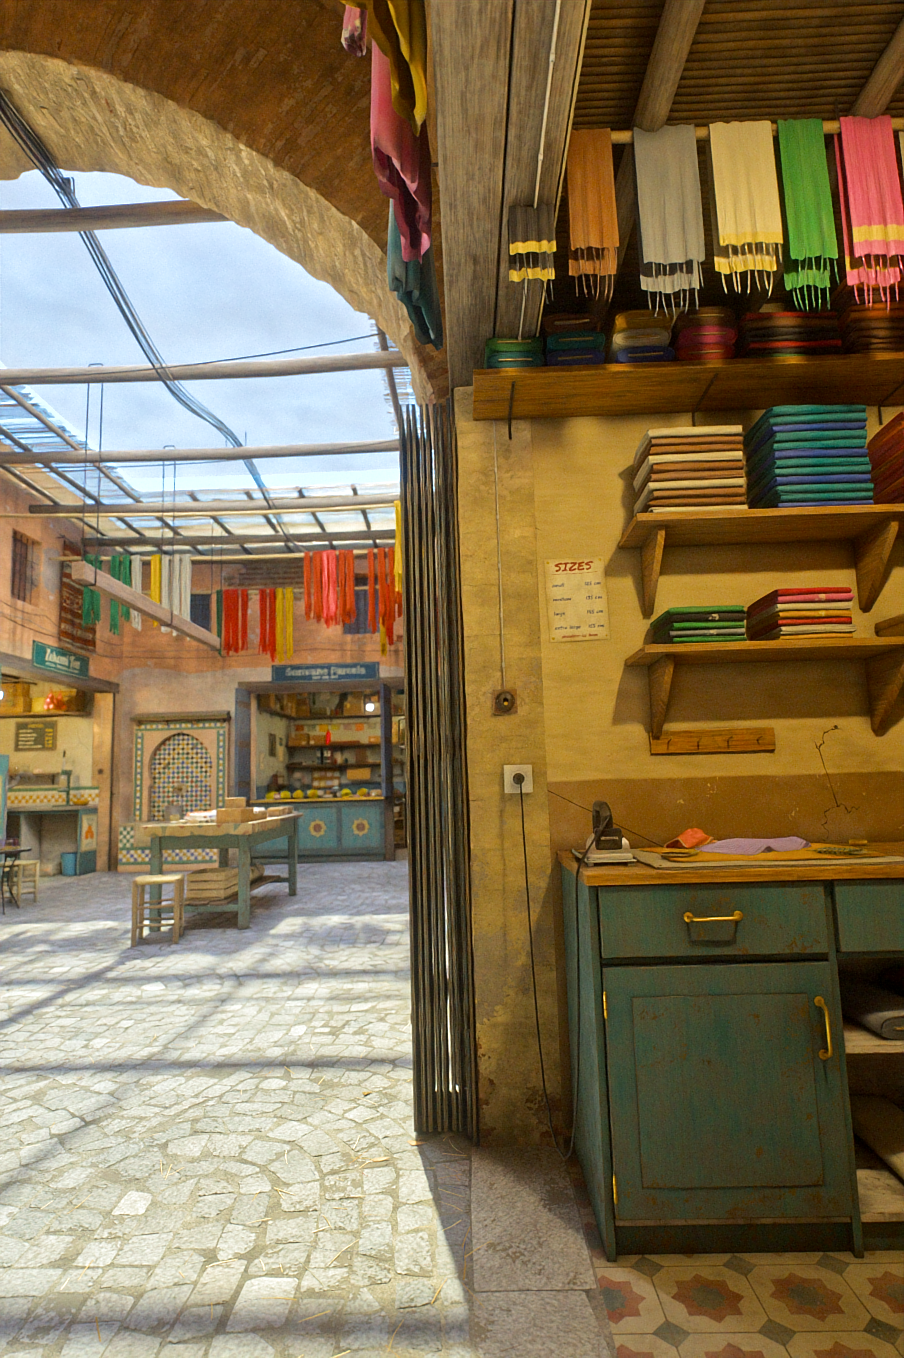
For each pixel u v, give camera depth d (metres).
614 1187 1.665
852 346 2.262
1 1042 3.253
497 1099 2.218
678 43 1.529
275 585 10.637
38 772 9.976
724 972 1.724
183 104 3.186
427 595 2.497
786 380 2.286
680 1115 1.684
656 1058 1.700
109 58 3.217
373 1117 2.424
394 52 1.417
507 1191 1.966
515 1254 1.705
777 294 2.469
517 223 1.710
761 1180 1.662
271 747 11.359
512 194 1.685
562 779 2.331
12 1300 1.600
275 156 3.149
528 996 2.252
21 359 6.067
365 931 5.434
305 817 10.188
